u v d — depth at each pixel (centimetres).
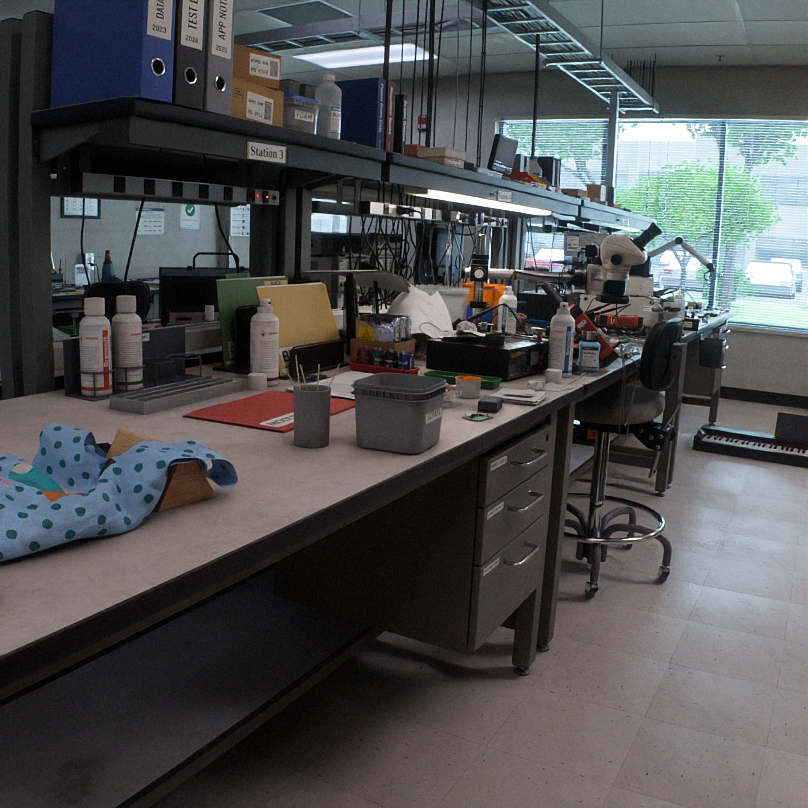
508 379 192.2
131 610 69.7
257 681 162.2
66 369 155.6
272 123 175.9
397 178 218.6
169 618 227.2
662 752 170.5
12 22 146.9
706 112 597.1
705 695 194.5
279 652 175.0
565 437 204.3
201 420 140.3
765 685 198.5
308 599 182.9
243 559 83.7
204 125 149.2
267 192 207.2
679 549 297.4
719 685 199.2
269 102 173.6
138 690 155.1
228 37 150.7
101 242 527.2
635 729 179.9
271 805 149.7
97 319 153.2
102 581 72.6
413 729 179.0
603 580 267.6
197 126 149.2
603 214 408.8
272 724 178.1
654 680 202.4
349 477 110.2
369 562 172.4
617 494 365.2
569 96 649.5
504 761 167.5
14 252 157.4
